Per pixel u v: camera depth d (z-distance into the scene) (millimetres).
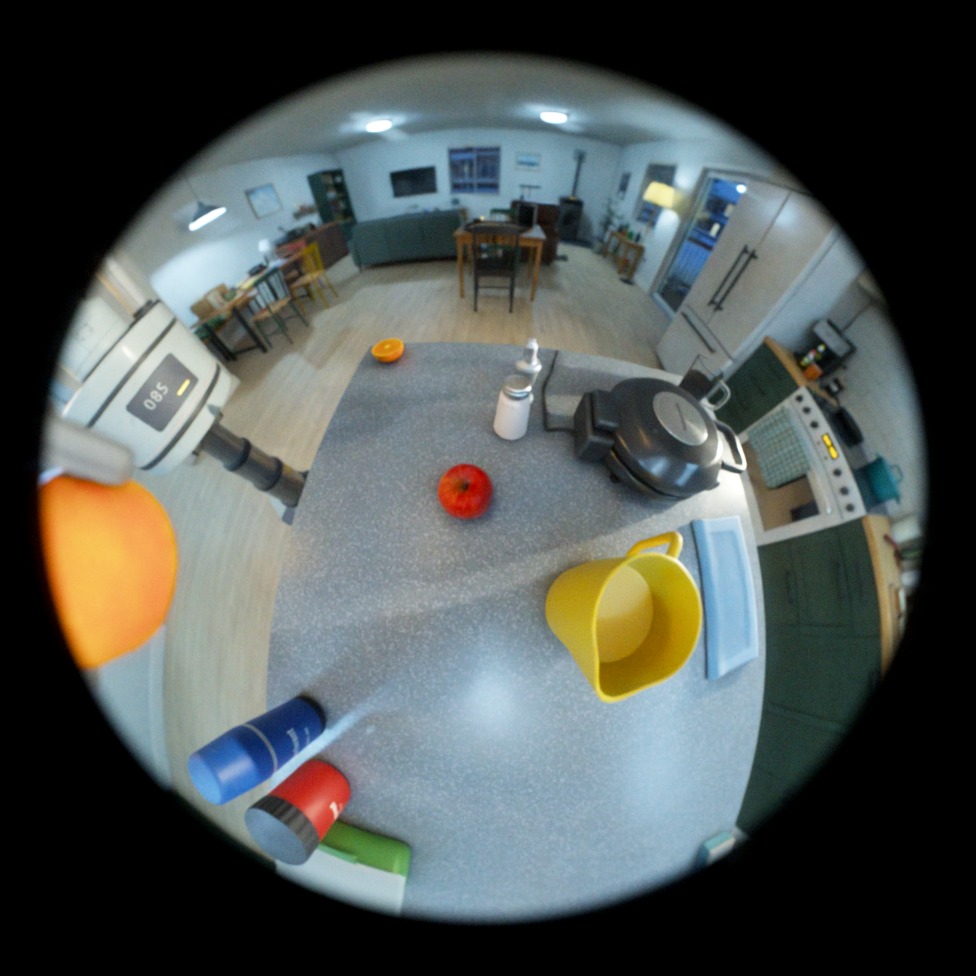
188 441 307
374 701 237
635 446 276
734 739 171
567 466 376
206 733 599
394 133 1712
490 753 211
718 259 874
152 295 635
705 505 348
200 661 821
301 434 1522
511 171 2754
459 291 2360
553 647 271
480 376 456
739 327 907
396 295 2375
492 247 2198
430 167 2648
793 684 466
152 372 191
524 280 2537
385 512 345
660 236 1995
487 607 294
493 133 1973
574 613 189
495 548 325
